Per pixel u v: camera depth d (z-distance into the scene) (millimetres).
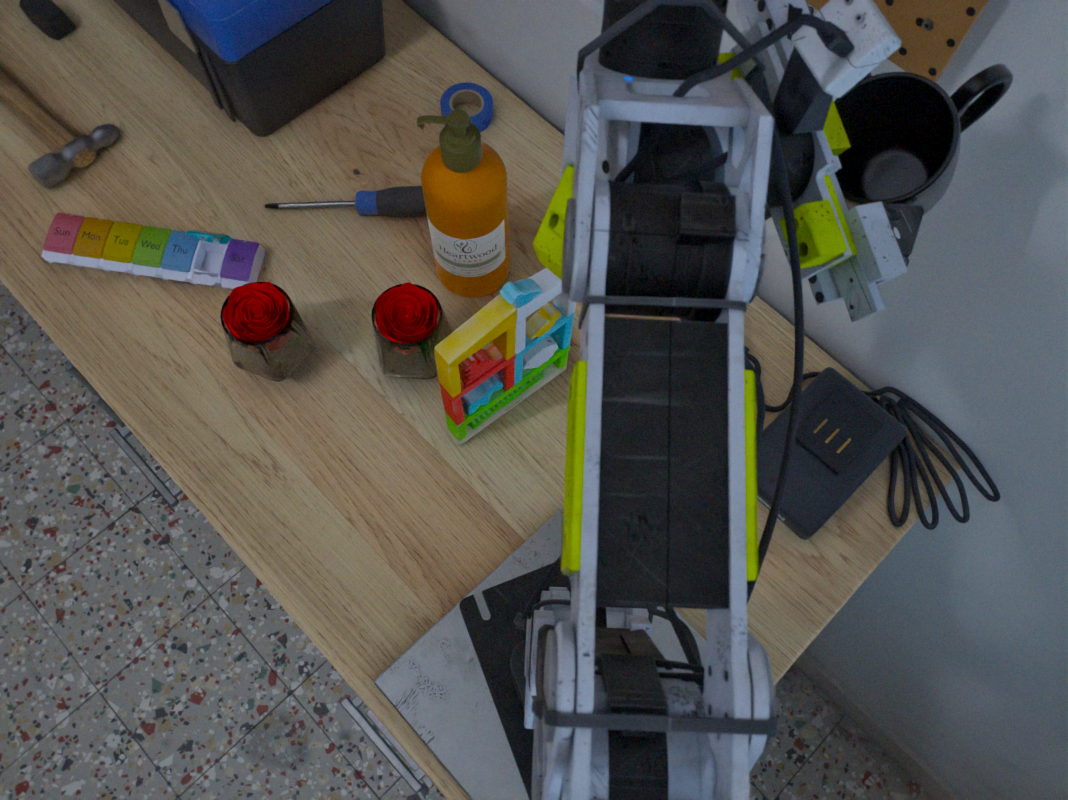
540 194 971
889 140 607
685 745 359
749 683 310
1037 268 662
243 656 1606
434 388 873
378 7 966
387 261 929
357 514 818
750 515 328
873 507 840
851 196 526
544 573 777
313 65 956
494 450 849
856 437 813
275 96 948
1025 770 1236
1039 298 679
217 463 833
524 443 853
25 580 1647
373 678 761
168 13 883
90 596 1639
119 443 954
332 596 788
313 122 999
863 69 401
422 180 780
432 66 1039
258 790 1519
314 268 923
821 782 1557
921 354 822
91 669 1588
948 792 1480
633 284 352
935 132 571
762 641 785
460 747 727
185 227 937
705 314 361
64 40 1033
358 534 811
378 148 988
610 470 332
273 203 947
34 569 1655
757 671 312
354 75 1020
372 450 844
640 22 379
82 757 1530
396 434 852
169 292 905
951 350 789
